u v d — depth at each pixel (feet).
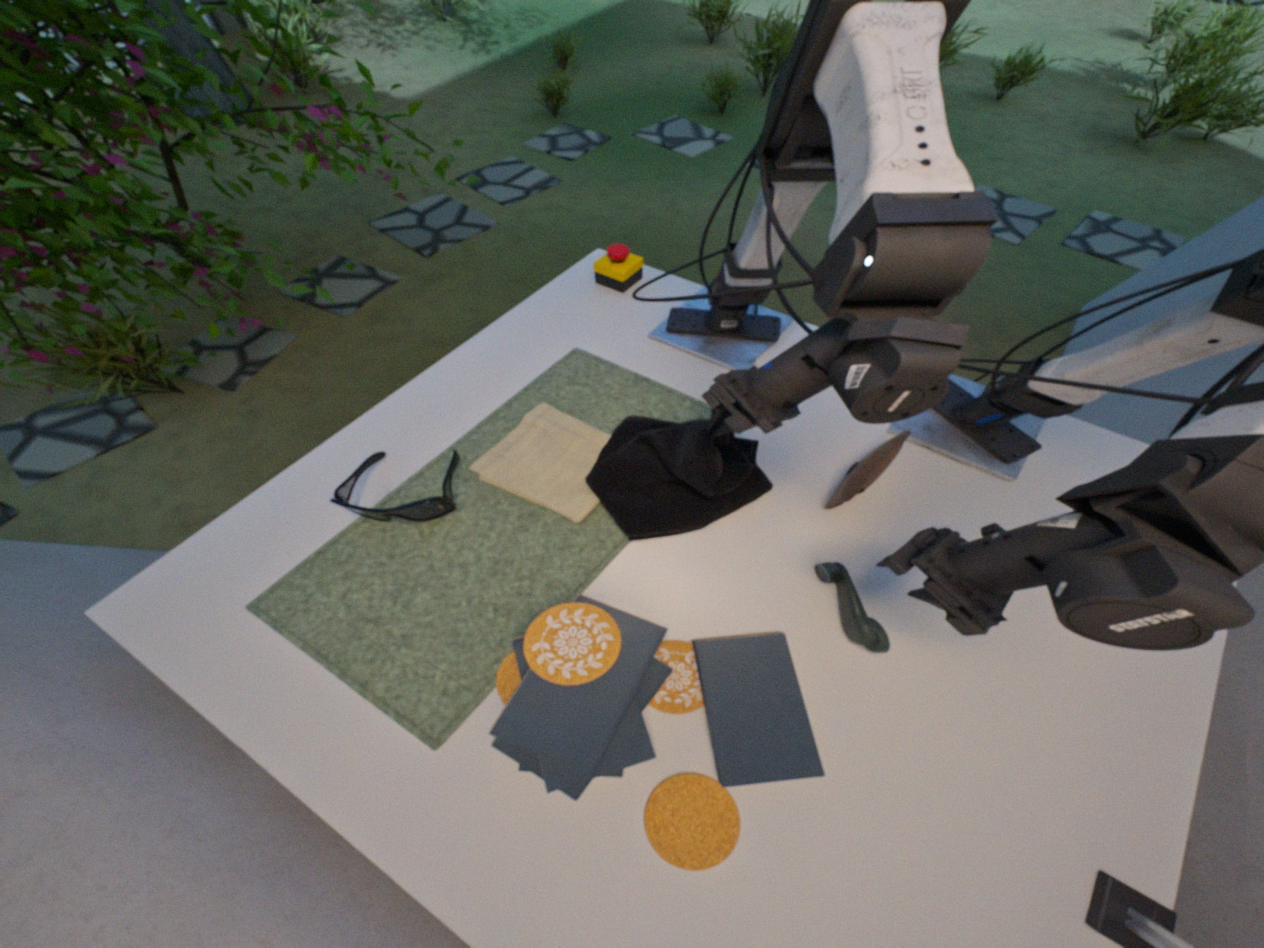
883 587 1.710
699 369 2.248
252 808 1.524
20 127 4.037
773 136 1.143
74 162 3.589
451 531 1.812
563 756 1.219
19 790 1.229
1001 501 1.886
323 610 1.659
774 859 1.318
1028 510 1.866
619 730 1.319
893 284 0.808
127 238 4.327
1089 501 0.880
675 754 1.447
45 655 1.730
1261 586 2.182
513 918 1.257
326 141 4.248
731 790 1.400
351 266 4.773
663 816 1.356
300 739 1.469
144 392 4.786
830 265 0.885
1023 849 1.328
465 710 1.498
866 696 1.528
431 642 1.604
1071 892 1.281
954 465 1.972
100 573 2.475
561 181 7.260
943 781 1.410
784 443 2.031
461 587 1.700
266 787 1.635
